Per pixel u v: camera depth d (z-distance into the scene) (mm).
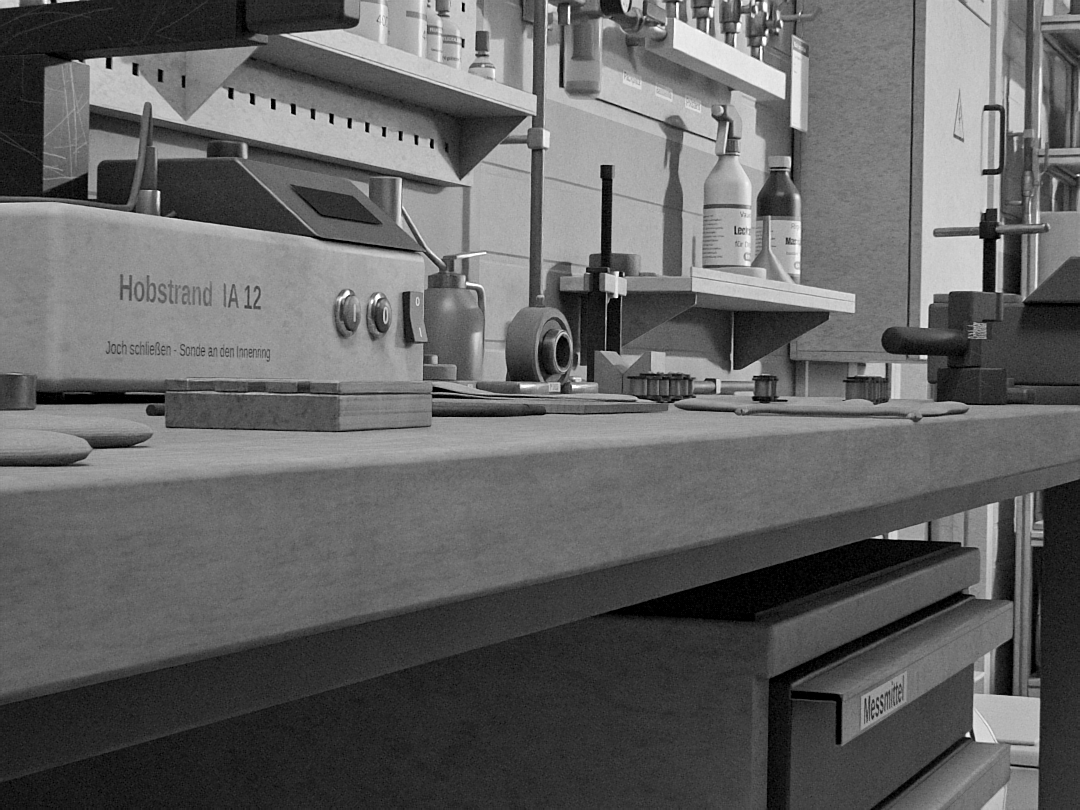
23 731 479
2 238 1097
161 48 1299
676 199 3143
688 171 3193
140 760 1186
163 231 1175
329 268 1357
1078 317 1924
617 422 906
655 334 3068
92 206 1140
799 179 3715
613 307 2254
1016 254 5891
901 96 3651
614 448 677
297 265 1318
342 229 1394
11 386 939
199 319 1212
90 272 1111
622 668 1087
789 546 1076
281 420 700
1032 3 5635
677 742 1077
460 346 2113
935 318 1969
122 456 480
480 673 1114
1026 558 5699
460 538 568
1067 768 2115
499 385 1682
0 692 382
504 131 2324
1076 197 6364
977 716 3204
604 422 902
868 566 1354
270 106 1951
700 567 940
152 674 528
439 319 2109
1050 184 6425
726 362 3392
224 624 455
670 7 2895
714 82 3283
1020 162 5921
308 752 1149
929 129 3679
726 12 3140
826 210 3698
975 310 1788
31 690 391
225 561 454
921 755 1387
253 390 707
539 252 2463
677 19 2864
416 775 1127
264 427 701
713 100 3280
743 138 3453
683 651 1075
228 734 1166
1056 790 2119
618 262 2711
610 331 2255
